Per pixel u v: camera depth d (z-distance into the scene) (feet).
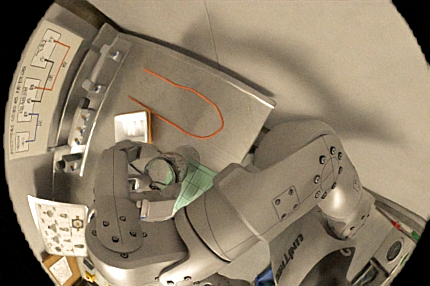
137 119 1.459
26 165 0.842
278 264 0.899
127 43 1.467
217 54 1.277
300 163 0.327
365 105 0.646
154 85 1.510
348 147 1.449
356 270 4.415
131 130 1.470
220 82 1.478
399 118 0.450
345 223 0.576
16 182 0.538
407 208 1.165
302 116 1.597
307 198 0.336
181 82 1.496
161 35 1.354
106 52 1.211
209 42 1.105
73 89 1.271
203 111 1.504
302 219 0.929
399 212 2.541
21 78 0.339
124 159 0.540
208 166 1.536
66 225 1.362
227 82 1.432
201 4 0.642
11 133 0.365
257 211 0.302
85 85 1.244
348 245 0.603
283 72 0.979
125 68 1.513
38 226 0.834
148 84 1.513
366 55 0.369
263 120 1.482
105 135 1.577
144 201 0.519
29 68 0.423
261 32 0.686
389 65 0.297
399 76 0.282
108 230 0.264
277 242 1.062
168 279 0.276
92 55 1.285
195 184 1.546
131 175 0.788
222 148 1.518
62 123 1.301
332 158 0.351
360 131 0.944
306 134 0.371
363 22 0.249
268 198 0.306
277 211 0.311
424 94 0.173
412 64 0.166
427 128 0.237
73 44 0.901
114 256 0.225
